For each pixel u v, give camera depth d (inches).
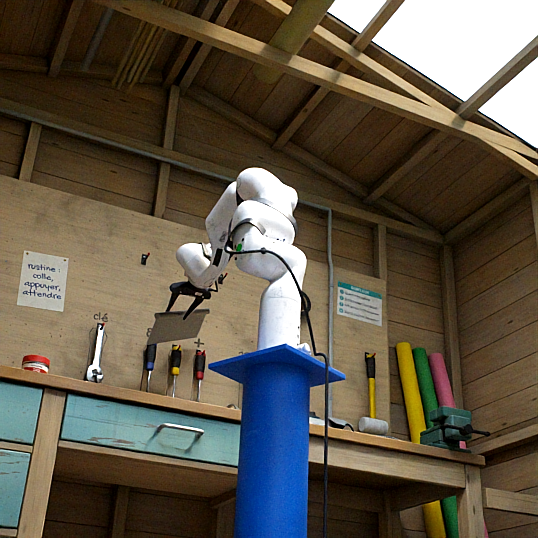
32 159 112.27
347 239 134.97
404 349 127.49
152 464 86.01
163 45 124.02
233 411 85.96
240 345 114.16
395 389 126.50
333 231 134.30
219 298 115.81
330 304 123.63
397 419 124.31
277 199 77.60
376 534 114.37
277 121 133.48
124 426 80.36
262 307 71.12
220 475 89.21
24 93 118.29
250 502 61.76
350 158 135.46
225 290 116.83
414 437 118.02
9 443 74.89
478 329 130.39
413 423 119.31
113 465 87.09
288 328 69.47
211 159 128.93
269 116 133.09
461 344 133.58
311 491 107.45
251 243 71.28
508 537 112.80
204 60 127.30
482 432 96.24
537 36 105.87
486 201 134.20
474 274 134.97
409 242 141.18
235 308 116.33
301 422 65.29
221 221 86.87
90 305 106.37
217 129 132.08
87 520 97.40
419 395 122.59
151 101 128.37
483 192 132.71
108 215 113.23
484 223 135.72
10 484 73.31
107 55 123.39
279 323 69.47
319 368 67.59
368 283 129.64
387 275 135.66
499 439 116.66
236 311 116.20
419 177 134.36
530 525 109.53
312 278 124.93
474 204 135.62
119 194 118.61
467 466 97.75
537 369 115.65
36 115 115.50
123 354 105.61
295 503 61.93
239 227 73.53
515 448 115.85
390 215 141.36
